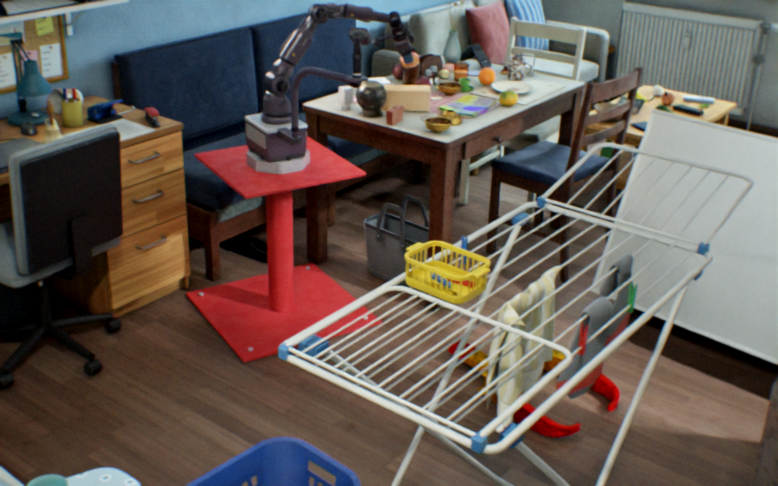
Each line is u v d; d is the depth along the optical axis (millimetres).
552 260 4456
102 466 3031
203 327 3834
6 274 3232
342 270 4321
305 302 4013
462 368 3594
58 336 3552
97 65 4152
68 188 3183
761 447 2839
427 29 5527
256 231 4690
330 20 5103
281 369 3564
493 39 5792
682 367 3630
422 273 2294
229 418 3277
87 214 3292
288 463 2772
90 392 3404
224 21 4664
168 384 3459
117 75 4172
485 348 3729
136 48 4292
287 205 3750
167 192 3874
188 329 3818
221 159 3745
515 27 5017
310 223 4307
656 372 3595
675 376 3572
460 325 3888
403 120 3915
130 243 3792
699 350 3746
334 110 4023
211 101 4546
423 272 2298
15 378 3476
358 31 3161
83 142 3181
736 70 6082
